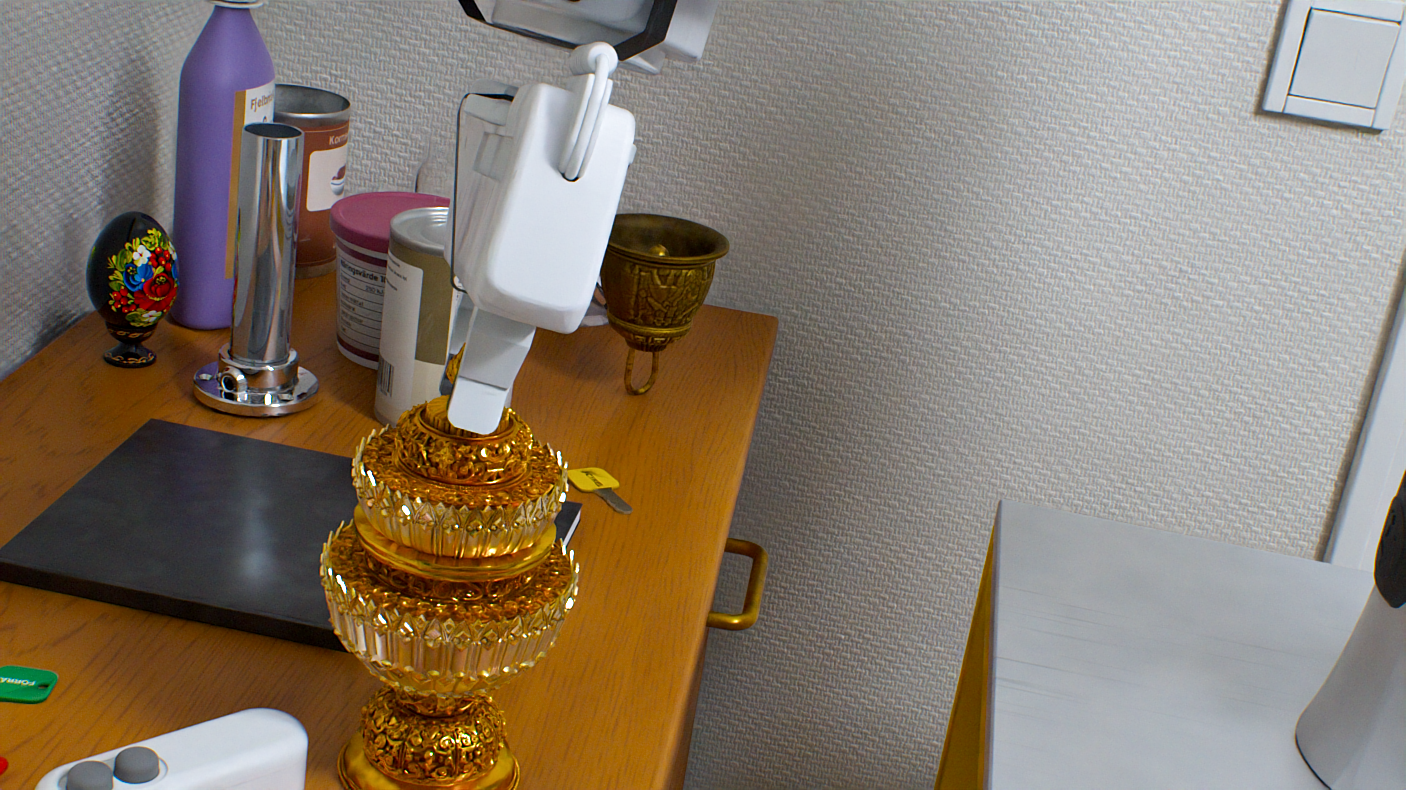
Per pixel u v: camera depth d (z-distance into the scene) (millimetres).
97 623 809
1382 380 1284
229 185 1099
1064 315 1311
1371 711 835
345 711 774
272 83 1114
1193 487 1344
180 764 677
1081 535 1062
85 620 810
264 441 977
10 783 698
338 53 1308
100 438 976
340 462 966
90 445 967
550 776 752
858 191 1298
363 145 1329
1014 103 1264
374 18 1296
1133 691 905
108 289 1035
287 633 817
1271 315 1293
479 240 624
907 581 1397
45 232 1087
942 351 1331
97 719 744
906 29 1255
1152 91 1250
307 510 912
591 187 593
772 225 1314
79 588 825
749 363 1210
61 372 1045
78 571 828
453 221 692
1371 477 1306
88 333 1102
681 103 1291
